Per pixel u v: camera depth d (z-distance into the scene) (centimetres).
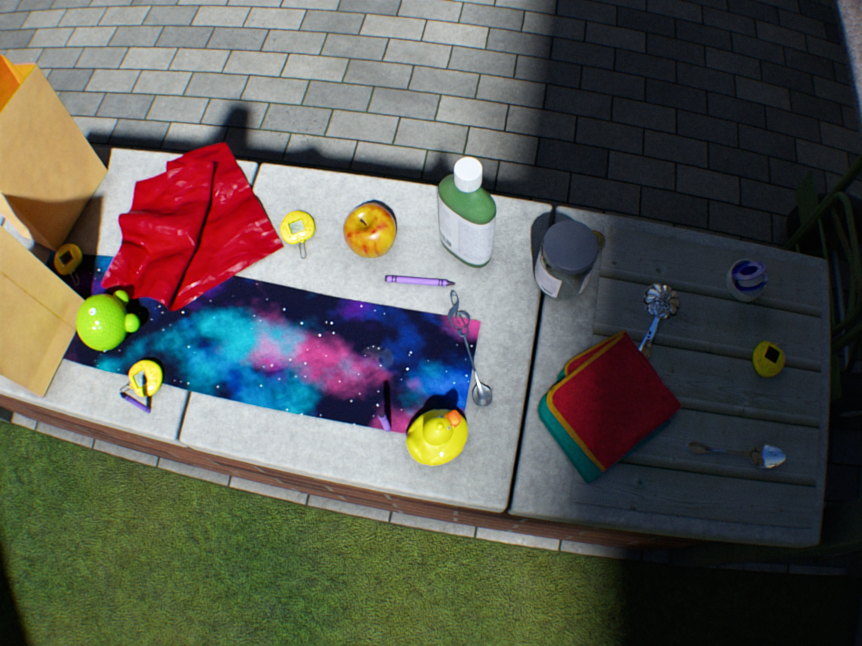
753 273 90.2
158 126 204.3
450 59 209.9
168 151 200.7
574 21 215.4
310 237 97.8
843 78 209.0
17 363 81.9
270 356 91.5
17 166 82.1
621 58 209.8
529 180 194.2
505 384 90.2
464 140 199.1
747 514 83.2
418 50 211.4
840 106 204.5
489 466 86.6
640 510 84.0
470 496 85.3
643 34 213.6
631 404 87.4
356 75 208.4
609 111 202.4
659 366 90.4
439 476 86.3
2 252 73.2
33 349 84.6
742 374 89.7
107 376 91.2
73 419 133.7
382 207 92.8
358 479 86.3
